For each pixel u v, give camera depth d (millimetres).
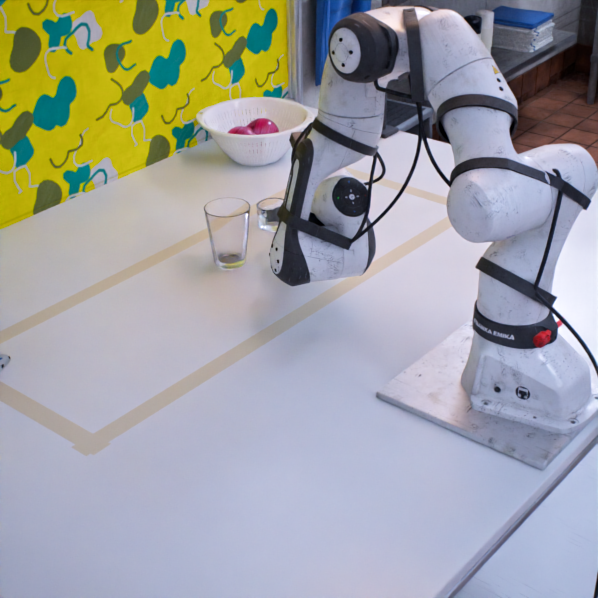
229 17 2611
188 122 2613
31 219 2307
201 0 2519
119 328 1907
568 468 1617
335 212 1820
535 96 5406
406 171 2491
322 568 1379
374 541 1421
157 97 2506
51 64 2239
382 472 1544
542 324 1603
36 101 2238
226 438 1622
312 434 1626
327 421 1654
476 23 4298
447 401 1672
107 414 1681
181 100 2571
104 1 2296
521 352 1607
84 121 2356
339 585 1353
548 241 1522
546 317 1616
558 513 2362
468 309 1939
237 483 1530
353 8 3860
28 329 1910
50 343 1868
